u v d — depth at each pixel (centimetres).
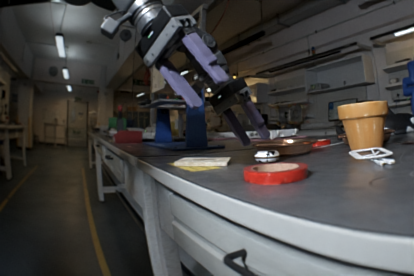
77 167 426.6
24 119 540.4
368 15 386.9
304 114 444.5
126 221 189.0
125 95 1113.6
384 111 61.5
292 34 512.3
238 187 33.6
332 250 17.2
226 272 30.5
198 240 38.4
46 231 116.6
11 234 76.0
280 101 527.4
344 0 407.8
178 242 44.3
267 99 556.3
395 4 352.4
